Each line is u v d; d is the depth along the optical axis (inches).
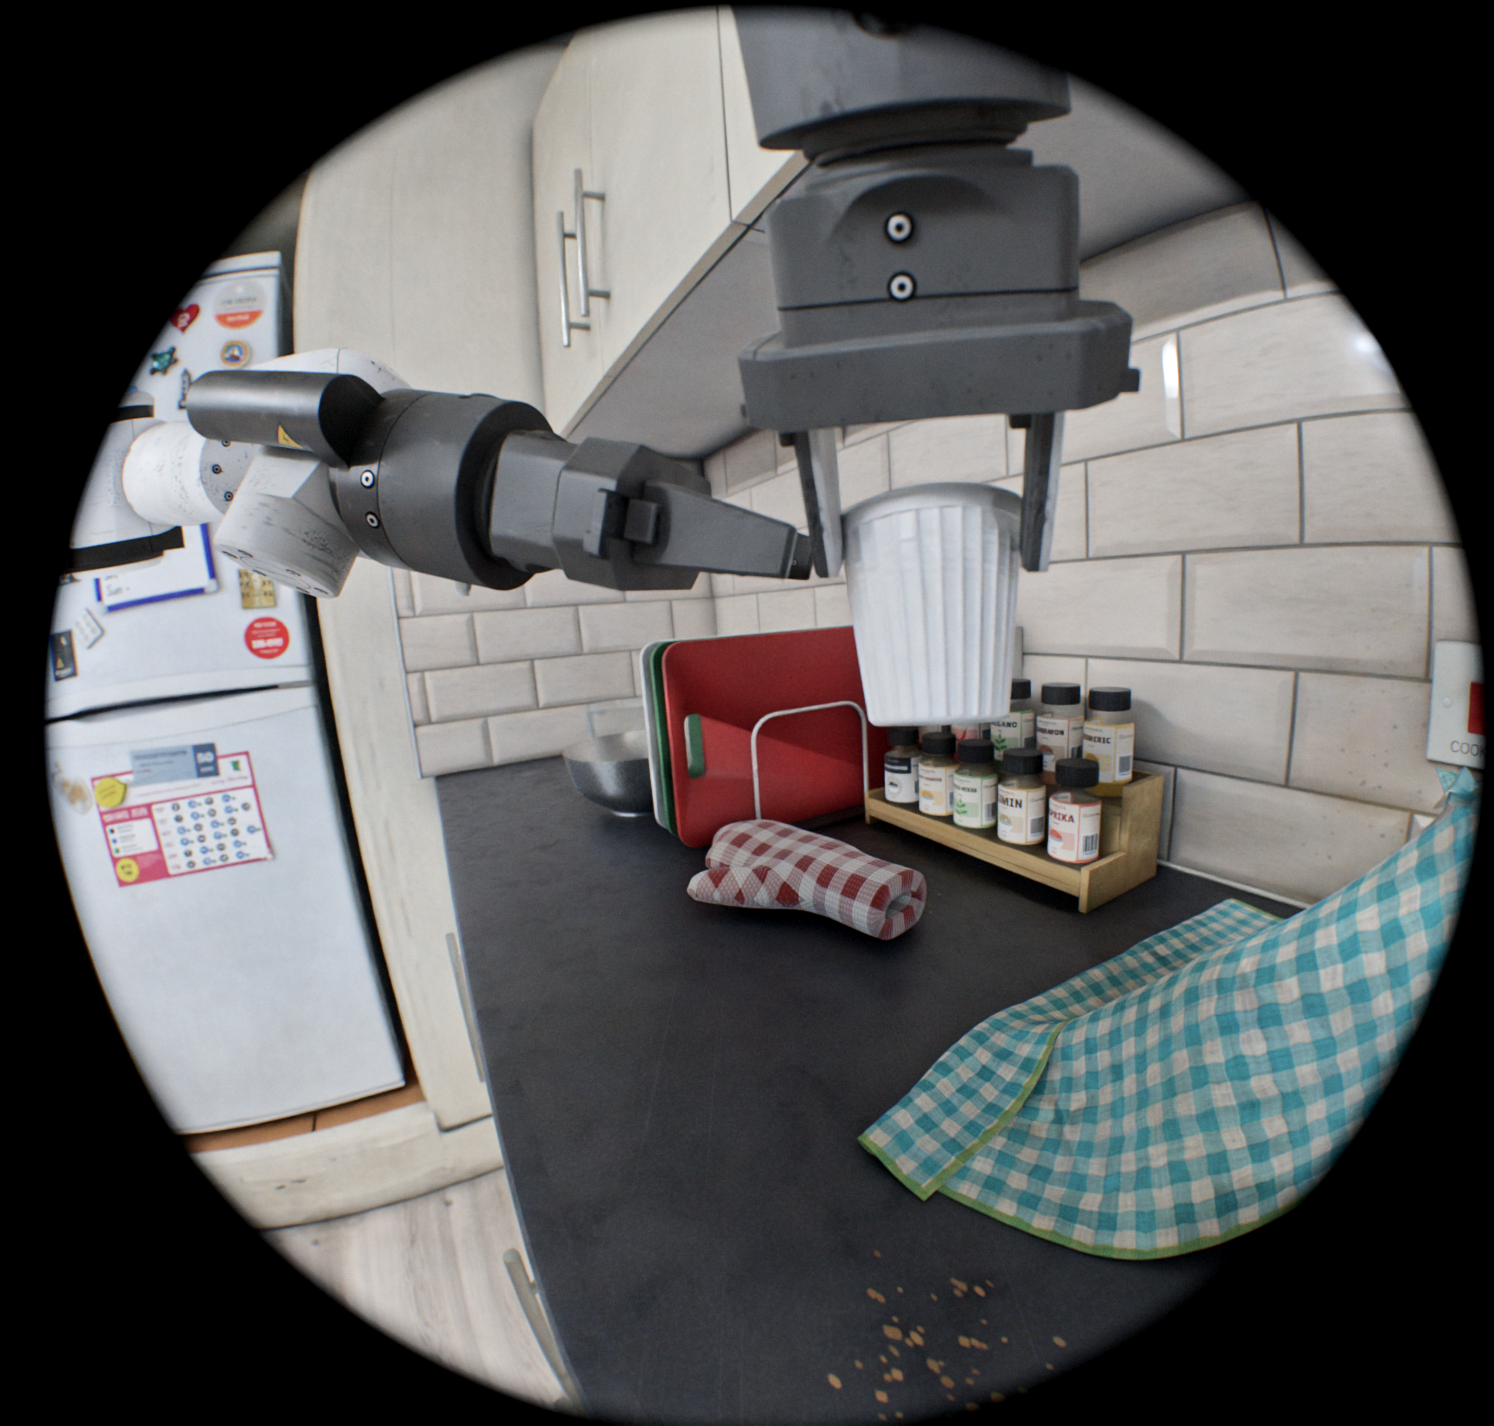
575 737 50.04
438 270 40.20
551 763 47.34
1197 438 19.83
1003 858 23.09
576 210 28.44
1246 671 19.69
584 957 19.75
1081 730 23.26
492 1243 43.03
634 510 9.03
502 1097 13.65
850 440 35.72
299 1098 44.90
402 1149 46.09
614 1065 14.71
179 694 39.41
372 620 41.69
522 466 9.36
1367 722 16.55
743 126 17.67
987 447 27.50
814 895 20.26
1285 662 18.56
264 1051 43.33
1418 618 14.87
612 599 50.15
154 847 38.42
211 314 35.40
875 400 7.10
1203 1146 8.78
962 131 5.27
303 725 42.84
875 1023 15.73
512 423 10.53
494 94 39.15
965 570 8.76
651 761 29.42
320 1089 45.71
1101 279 21.30
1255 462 18.19
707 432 44.73
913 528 8.82
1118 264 20.58
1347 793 17.34
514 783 42.08
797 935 20.35
